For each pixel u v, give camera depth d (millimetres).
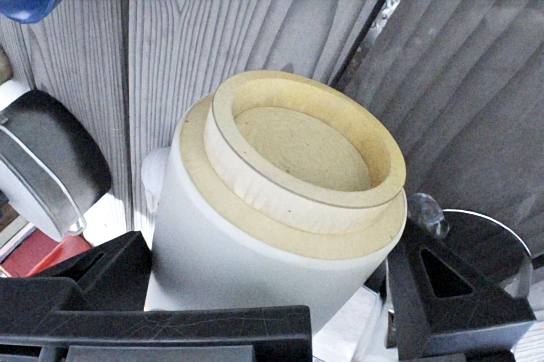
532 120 143
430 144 178
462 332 93
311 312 111
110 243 119
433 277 118
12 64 381
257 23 185
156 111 285
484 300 99
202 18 201
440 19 138
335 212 93
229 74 219
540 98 136
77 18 260
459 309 98
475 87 148
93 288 94
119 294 108
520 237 183
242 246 92
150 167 275
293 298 102
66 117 365
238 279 99
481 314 96
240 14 186
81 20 259
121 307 109
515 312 95
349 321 337
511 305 97
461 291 108
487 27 130
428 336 94
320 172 117
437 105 163
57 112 362
